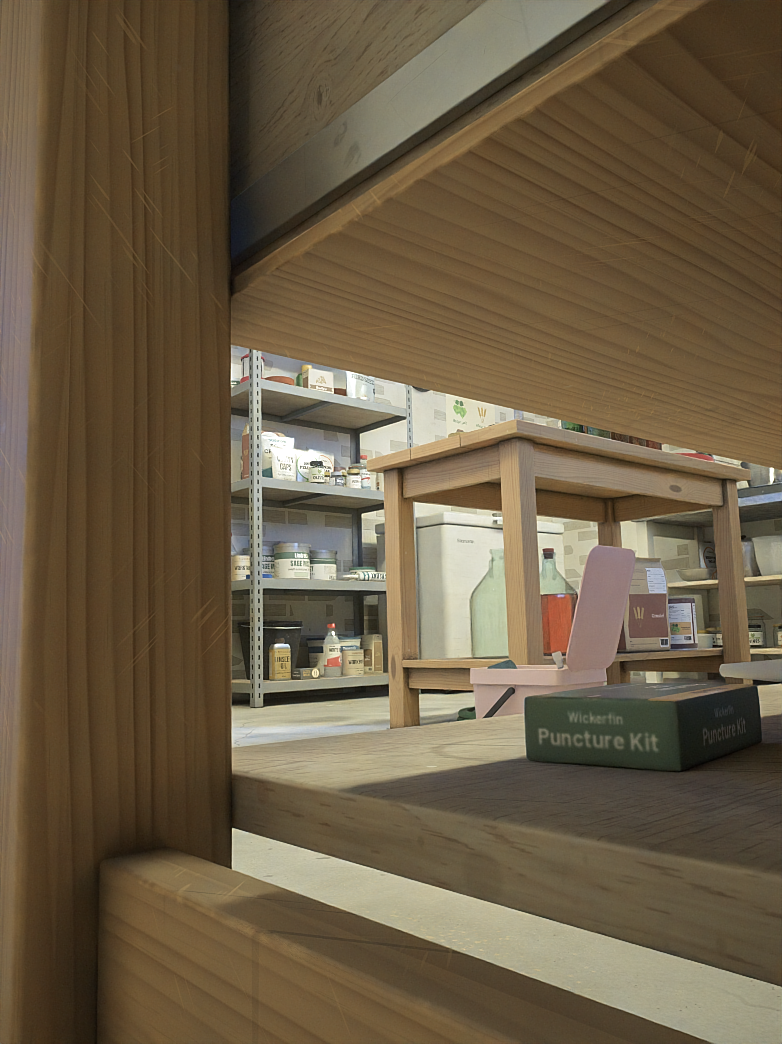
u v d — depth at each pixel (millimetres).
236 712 3265
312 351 378
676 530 4559
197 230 305
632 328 360
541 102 206
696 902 163
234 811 290
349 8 286
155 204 295
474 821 207
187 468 291
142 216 291
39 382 262
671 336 371
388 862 229
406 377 419
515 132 217
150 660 275
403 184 244
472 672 1916
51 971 244
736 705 305
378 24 273
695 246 285
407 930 779
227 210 314
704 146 226
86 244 277
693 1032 566
